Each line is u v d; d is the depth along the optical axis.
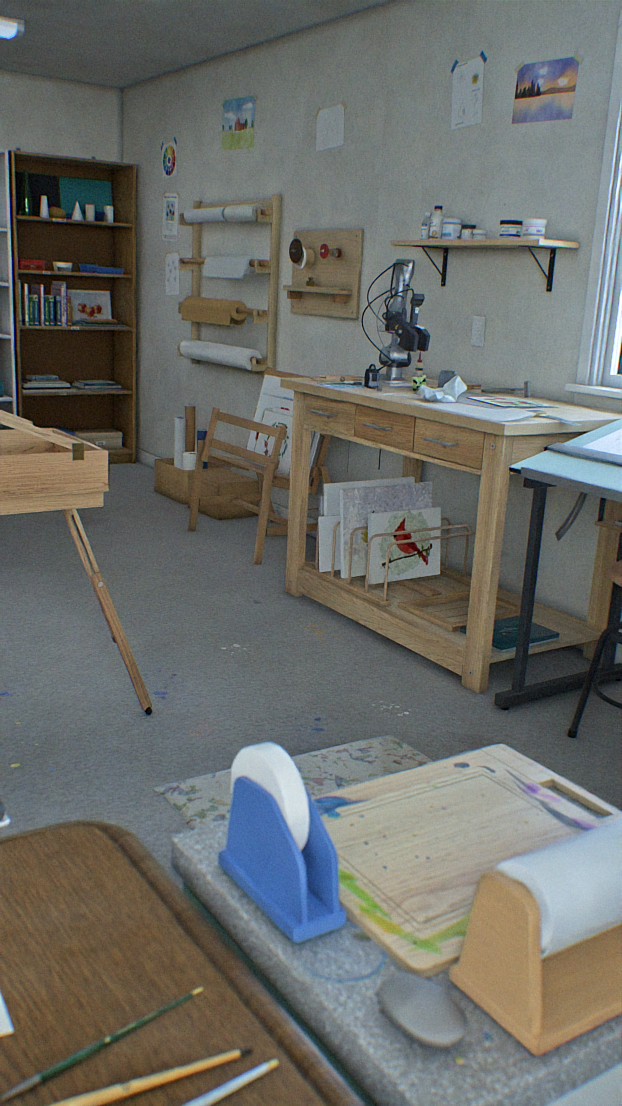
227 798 2.547
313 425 3.933
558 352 3.672
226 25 4.776
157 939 0.817
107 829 0.991
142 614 3.887
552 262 3.642
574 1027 0.752
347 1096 0.680
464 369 4.105
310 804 0.879
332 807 1.057
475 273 3.990
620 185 3.380
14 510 2.446
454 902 0.905
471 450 3.183
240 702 3.129
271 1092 0.669
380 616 3.696
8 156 6.033
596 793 2.670
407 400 3.460
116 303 6.861
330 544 4.082
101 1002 0.744
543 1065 0.731
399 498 4.101
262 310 5.180
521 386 3.847
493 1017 0.771
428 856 0.976
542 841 1.012
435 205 4.143
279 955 0.839
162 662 3.418
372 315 4.582
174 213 6.130
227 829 1.022
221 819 2.447
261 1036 0.718
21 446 2.798
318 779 2.668
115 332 6.931
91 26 4.928
